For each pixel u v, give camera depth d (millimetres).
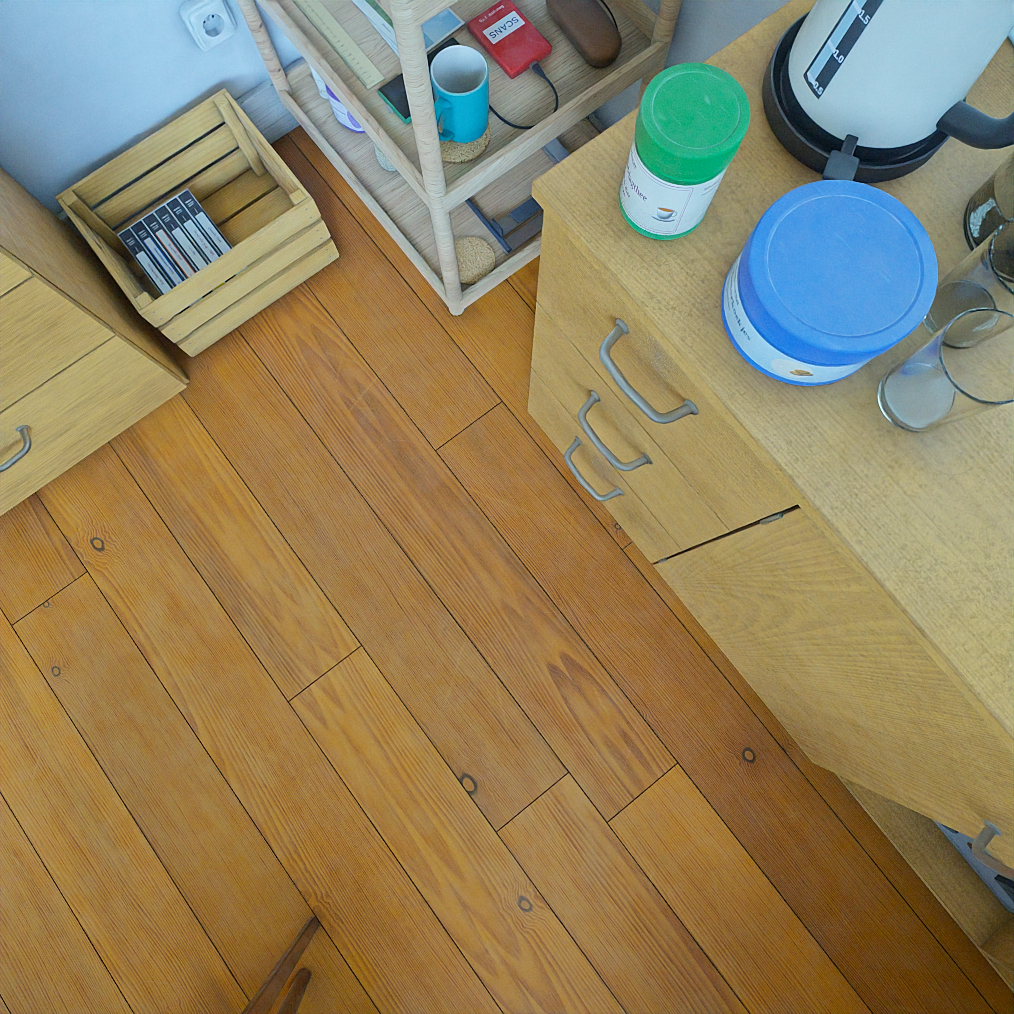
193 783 1238
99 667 1275
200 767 1243
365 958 1187
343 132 1334
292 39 1010
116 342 1077
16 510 1328
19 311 910
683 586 1144
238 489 1336
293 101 1322
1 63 1035
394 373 1379
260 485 1337
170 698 1265
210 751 1248
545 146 1315
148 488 1336
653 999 1176
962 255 598
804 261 517
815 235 521
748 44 637
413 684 1270
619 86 997
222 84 1300
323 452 1349
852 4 505
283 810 1230
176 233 1306
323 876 1211
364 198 1294
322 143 1305
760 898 1204
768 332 525
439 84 930
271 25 1266
